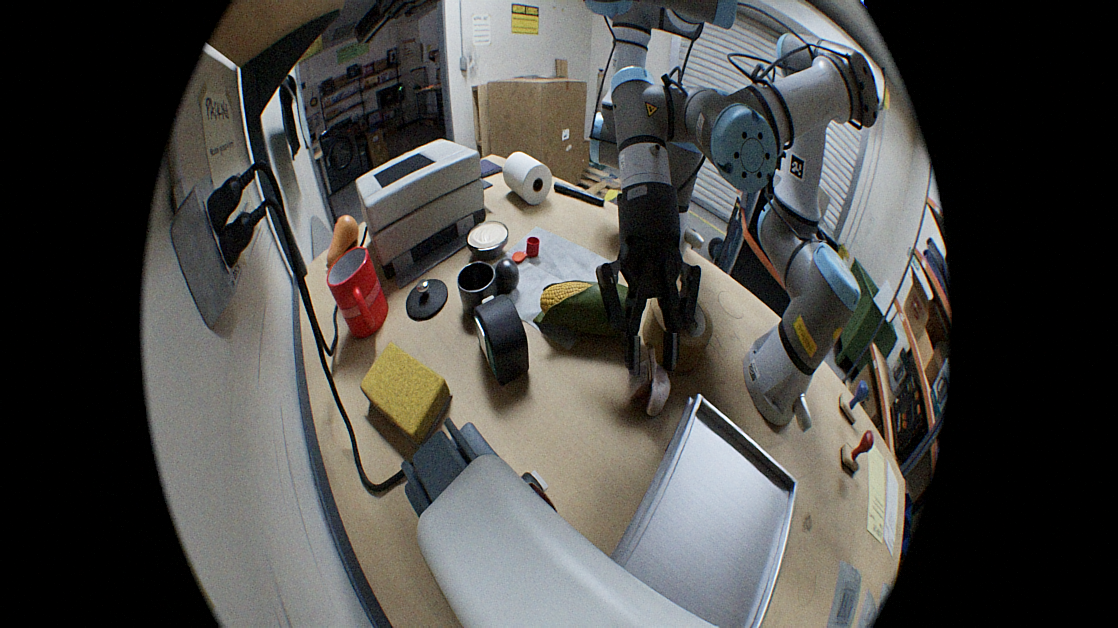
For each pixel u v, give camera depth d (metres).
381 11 0.121
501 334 0.278
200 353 0.056
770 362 0.267
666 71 2.311
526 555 0.088
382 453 0.251
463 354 0.341
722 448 0.195
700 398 0.216
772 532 0.136
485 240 0.433
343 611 0.106
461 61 1.737
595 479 0.250
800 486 0.203
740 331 0.374
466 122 2.152
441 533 0.099
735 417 0.282
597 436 0.279
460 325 0.371
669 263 0.260
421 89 5.056
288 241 0.151
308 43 0.209
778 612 0.113
